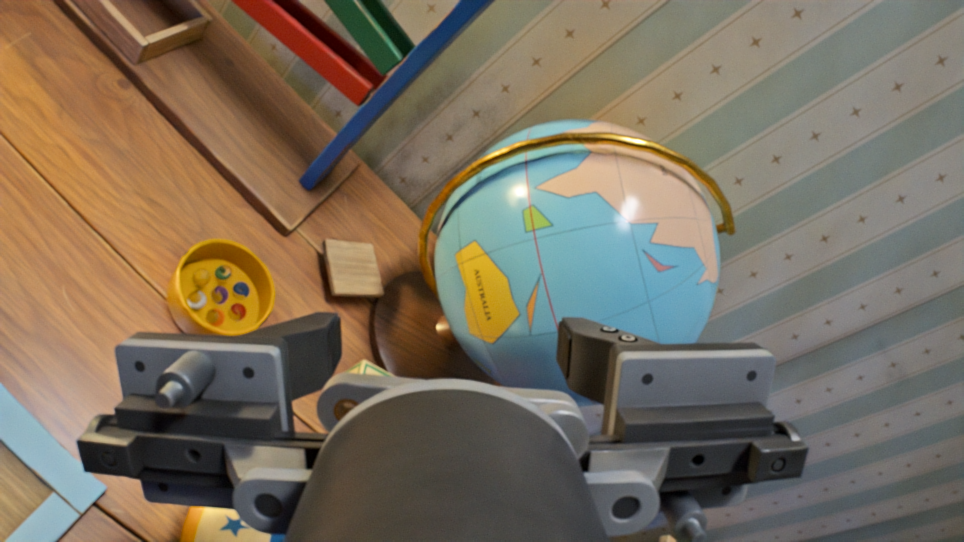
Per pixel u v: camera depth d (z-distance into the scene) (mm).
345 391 104
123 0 470
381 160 657
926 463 683
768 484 806
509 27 517
